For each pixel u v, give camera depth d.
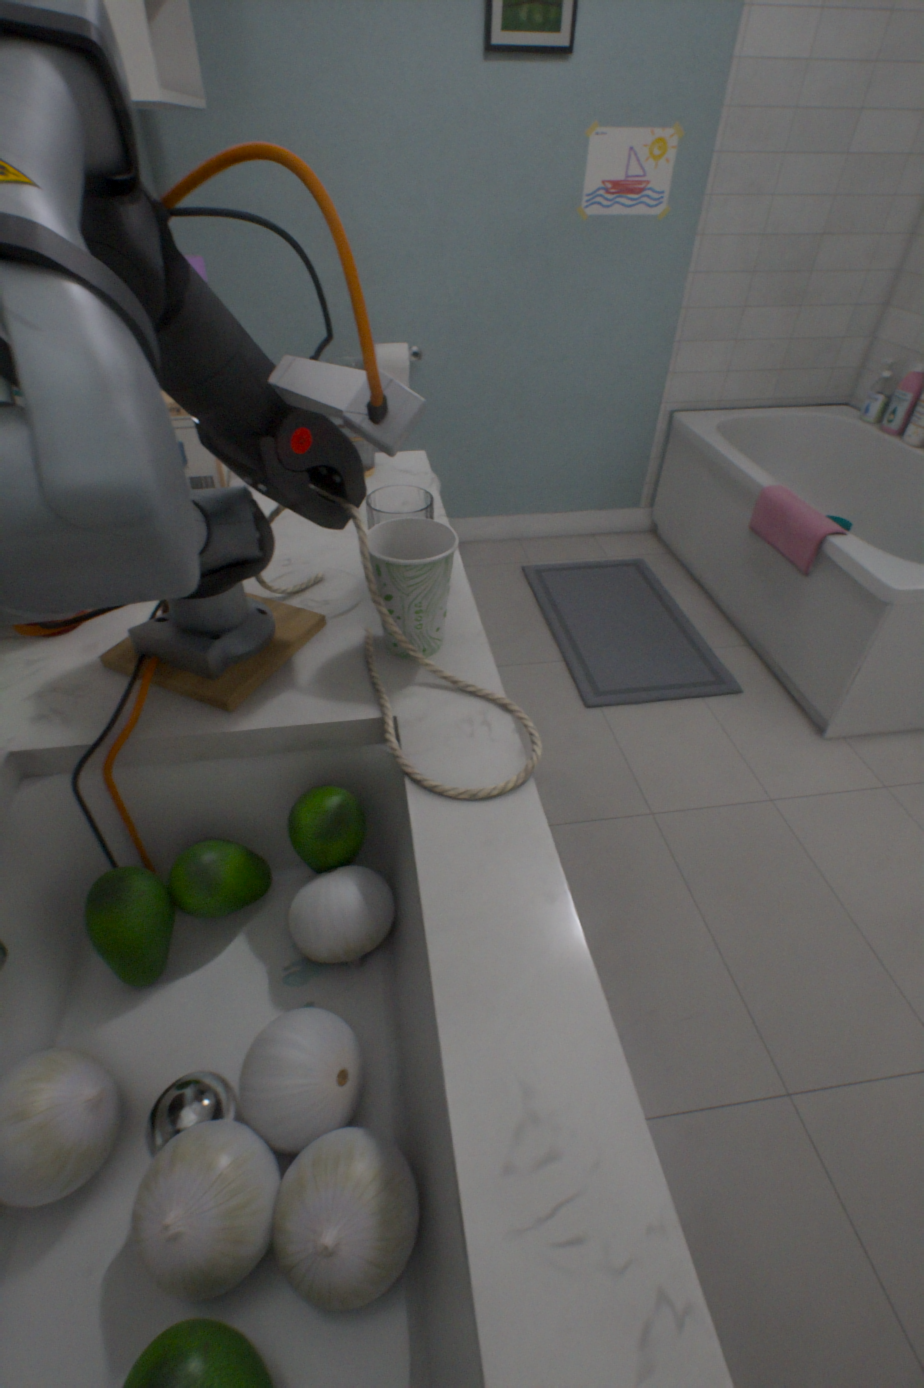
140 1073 0.492
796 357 2.331
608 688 1.901
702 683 1.923
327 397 0.399
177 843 0.594
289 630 0.622
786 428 2.403
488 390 2.257
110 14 1.056
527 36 1.696
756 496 1.924
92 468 0.189
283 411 0.451
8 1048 0.460
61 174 0.217
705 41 1.768
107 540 0.196
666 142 1.893
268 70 1.680
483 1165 0.313
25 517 0.188
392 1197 0.381
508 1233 0.293
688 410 2.405
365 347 0.334
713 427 2.259
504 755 0.519
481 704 0.564
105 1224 0.424
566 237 2.006
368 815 0.601
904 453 2.154
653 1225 0.296
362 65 1.699
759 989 1.246
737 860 1.468
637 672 1.965
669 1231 0.294
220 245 1.894
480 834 0.460
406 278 2.013
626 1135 0.323
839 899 1.395
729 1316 0.901
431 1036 0.416
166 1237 0.360
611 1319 0.272
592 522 2.624
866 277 2.197
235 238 1.888
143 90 1.116
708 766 1.686
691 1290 0.279
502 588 2.334
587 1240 0.292
